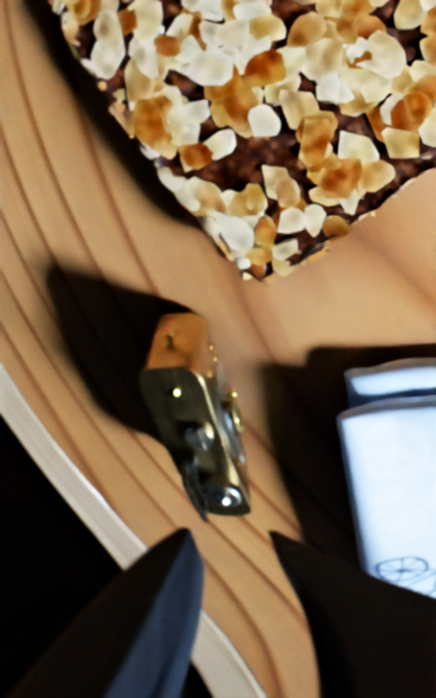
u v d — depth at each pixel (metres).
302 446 0.144
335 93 0.113
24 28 0.117
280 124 0.113
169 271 0.132
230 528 0.143
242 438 0.140
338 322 0.141
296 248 0.115
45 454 0.128
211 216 0.113
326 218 0.116
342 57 0.113
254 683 0.154
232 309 0.136
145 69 0.106
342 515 0.149
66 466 0.130
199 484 0.104
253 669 0.153
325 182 0.115
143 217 0.129
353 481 0.128
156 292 0.132
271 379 0.140
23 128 0.120
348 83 0.114
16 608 1.083
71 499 0.131
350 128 0.116
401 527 0.133
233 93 0.110
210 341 0.129
